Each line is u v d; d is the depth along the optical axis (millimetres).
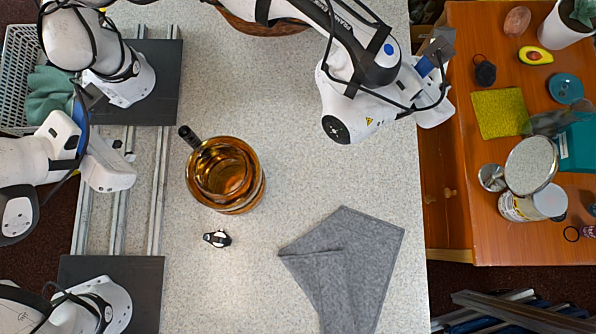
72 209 1846
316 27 598
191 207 1108
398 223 1100
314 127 1167
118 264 1034
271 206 1110
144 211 1104
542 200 903
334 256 1066
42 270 1779
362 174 1133
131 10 1257
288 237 1089
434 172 1353
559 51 1173
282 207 1109
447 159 1240
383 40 598
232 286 1057
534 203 902
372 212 1107
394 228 1093
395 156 1147
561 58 1168
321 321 1019
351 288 1054
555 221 1044
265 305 1046
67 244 1807
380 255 1075
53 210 1844
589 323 1006
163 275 1033
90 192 1094
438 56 620
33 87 1865
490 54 1170
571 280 1783
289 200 1114
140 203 1109
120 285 1022
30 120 1803
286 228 1095
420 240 1090
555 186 911
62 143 637
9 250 1799
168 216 1101
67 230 1823
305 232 1093
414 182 1129
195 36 1236
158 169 1103
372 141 1157
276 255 1078
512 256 1030
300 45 1231
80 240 1054
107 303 915
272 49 1227
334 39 600
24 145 611
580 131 1037
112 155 747
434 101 773
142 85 1112
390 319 1040
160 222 1070
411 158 1146
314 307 1036
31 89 1989
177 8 1260
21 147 603
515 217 997
